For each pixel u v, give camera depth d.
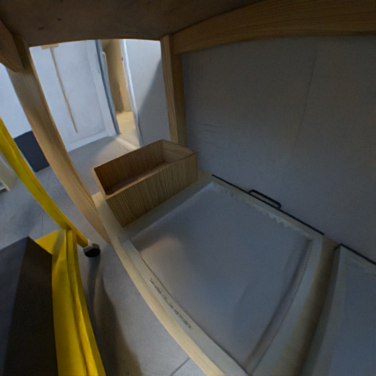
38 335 0.114
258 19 0.177
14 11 0.083
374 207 0.188
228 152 0.499
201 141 0.579
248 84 0.324
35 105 0.210
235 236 0.298
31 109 0.207
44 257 0.244
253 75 0.300
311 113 0.242
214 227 0.313
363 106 0.152
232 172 0.528
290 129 0.300
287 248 0.247
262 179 0.437
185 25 0.281
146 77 0.638
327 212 0.294
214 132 0.504
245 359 0.116
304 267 0.200
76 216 0.680
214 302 0.185
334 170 0.248
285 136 0.319
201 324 0.166
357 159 0.197
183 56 0.420
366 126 0.161
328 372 0.069
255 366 0.100
